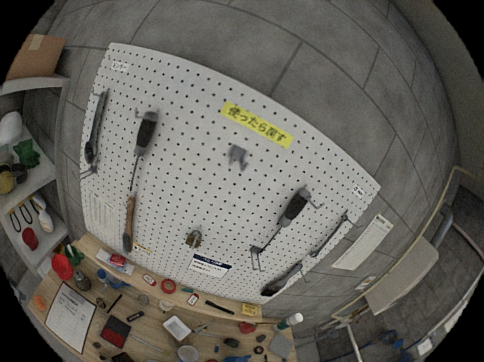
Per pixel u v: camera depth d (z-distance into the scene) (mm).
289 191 360
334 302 716
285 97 302
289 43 254
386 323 587
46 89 198
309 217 391
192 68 257
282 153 327
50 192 380
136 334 320
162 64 248
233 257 441
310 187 358
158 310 499
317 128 327
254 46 259
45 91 199
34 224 246
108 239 431
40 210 270
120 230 408
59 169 332
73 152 322
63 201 388
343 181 354
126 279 392
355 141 337
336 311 745
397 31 176
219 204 369
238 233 404
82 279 306
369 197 377
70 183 364
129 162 325
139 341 295
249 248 426
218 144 317
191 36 243
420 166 365
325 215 391
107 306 346
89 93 262
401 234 504
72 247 394
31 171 196
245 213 380
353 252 498
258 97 284
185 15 216
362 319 884
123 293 463
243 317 491
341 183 356
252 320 490
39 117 235
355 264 539
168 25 223
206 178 344
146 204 369
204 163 332
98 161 319
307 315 769
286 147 322
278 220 390
